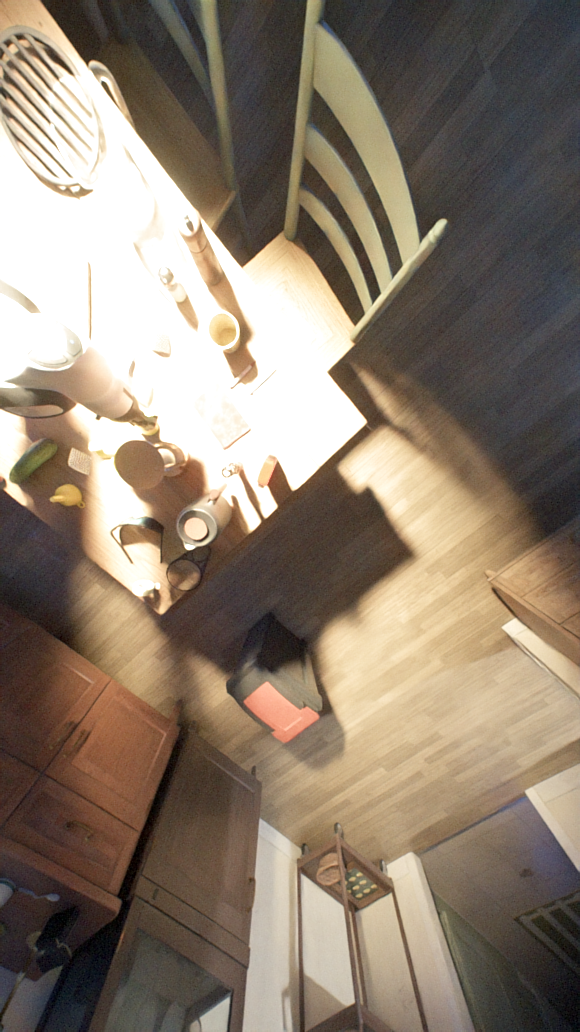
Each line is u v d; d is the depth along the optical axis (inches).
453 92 45.67
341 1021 65.28
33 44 23.20
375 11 43.82
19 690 54.30
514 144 47.13
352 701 78.78
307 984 76.14
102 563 35.55
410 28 44.18
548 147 47.28
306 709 54.06
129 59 32.27
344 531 65.09
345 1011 65.61
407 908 88.25
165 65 45.27
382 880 89.82
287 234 35.08
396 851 95.27
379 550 66.29
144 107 33.12
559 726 80.02
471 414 57.85
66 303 27.47
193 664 75.86
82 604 71.08
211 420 30.46
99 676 65.76
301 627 72.35
